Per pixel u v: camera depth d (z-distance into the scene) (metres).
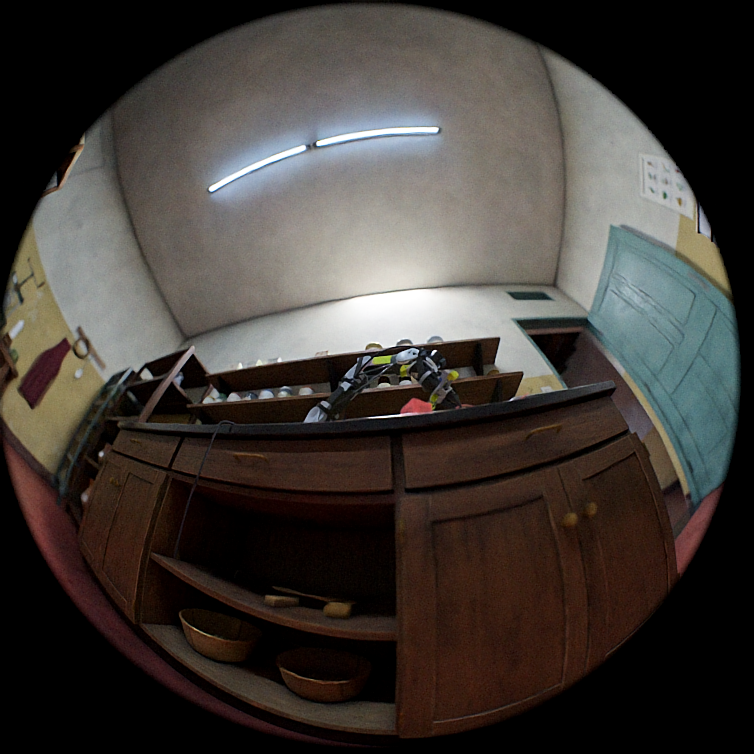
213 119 0.823
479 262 2.061
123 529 0.314
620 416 0.362
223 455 0.528
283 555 0.699
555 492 0.314
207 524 0.581
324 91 0.845
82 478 0.765
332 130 1.177
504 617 0.176
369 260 2.130
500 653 0.118
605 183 0.675
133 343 1.764
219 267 2.078
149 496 0.420
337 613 0.290
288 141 1.217
